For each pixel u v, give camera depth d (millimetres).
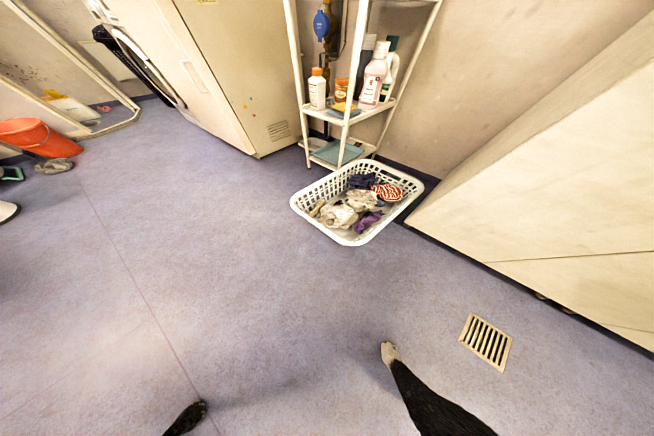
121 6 605
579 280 425
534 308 618
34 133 1002
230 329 564
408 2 554
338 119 658
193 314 590
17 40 1224
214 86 700
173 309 598
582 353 538
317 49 856
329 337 554
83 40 1390
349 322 582
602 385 493
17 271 674
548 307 620
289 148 1287
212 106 820
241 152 1242
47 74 1390
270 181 1042
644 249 299
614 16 385
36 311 588
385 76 611
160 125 1496
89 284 647
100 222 830
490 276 690
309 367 508
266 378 491
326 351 532
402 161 1075
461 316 598
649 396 480
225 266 700
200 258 720
